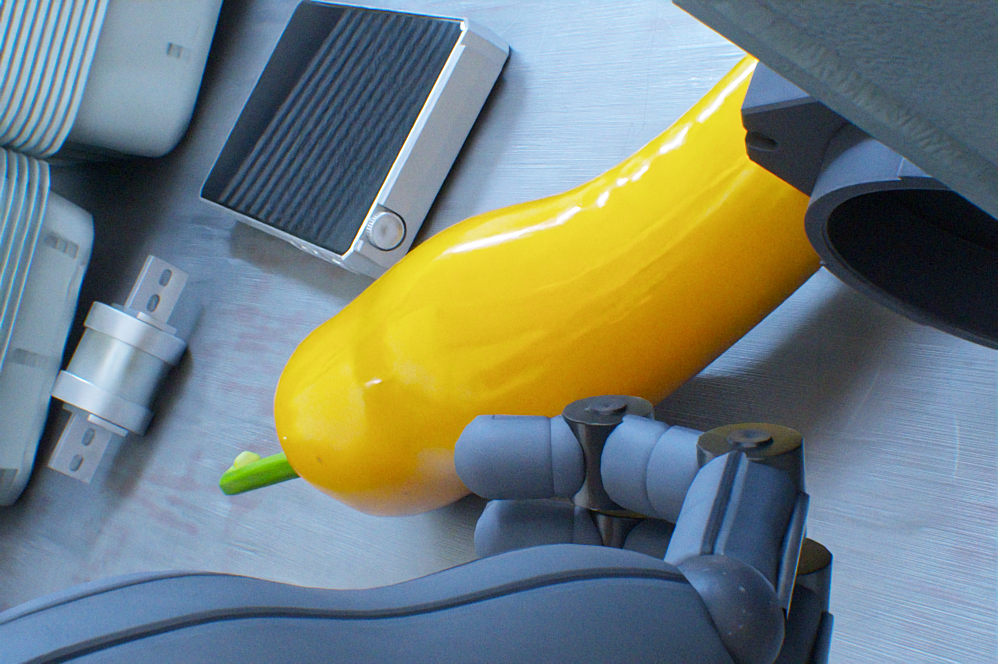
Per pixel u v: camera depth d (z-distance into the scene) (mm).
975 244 290
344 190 508
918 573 309
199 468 542
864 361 341
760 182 328
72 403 566
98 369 568
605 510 265
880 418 331
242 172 571
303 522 480
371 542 450
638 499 251
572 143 455
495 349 349
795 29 146
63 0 628
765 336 366
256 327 553
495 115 492
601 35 466
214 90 665
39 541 615
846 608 318
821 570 247
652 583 199
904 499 318
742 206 329
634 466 250
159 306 582
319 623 182
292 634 180
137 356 569
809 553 252
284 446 413
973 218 281
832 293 356
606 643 192
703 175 331
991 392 313
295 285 544
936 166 157
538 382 348
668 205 334
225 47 675
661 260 335
